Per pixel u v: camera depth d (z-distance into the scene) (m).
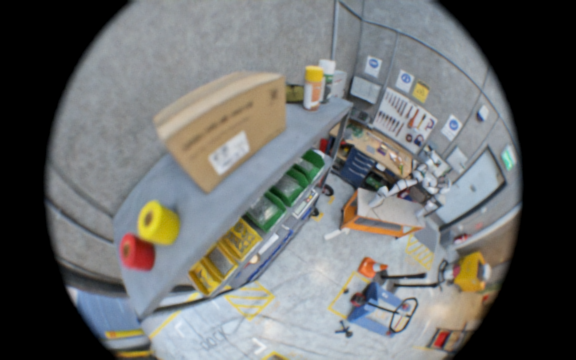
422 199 1.782
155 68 0.197
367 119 1.699
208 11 0.154
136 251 0.164
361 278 1.561
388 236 1.848
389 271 1.533
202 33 0.222
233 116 0.247
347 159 2.011
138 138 0.287
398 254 1.651
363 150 1.654
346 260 1.740
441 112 0.781
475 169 0.609
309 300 1.474
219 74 0.406
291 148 0.379
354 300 1.268
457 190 1.070
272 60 0.535
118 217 0.265
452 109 0.604
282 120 0.380
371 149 1.659
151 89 0.235
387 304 1.230
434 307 0.795
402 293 1.260
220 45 0.311
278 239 1.066
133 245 0.164
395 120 1.403
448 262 1.213
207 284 0.516
